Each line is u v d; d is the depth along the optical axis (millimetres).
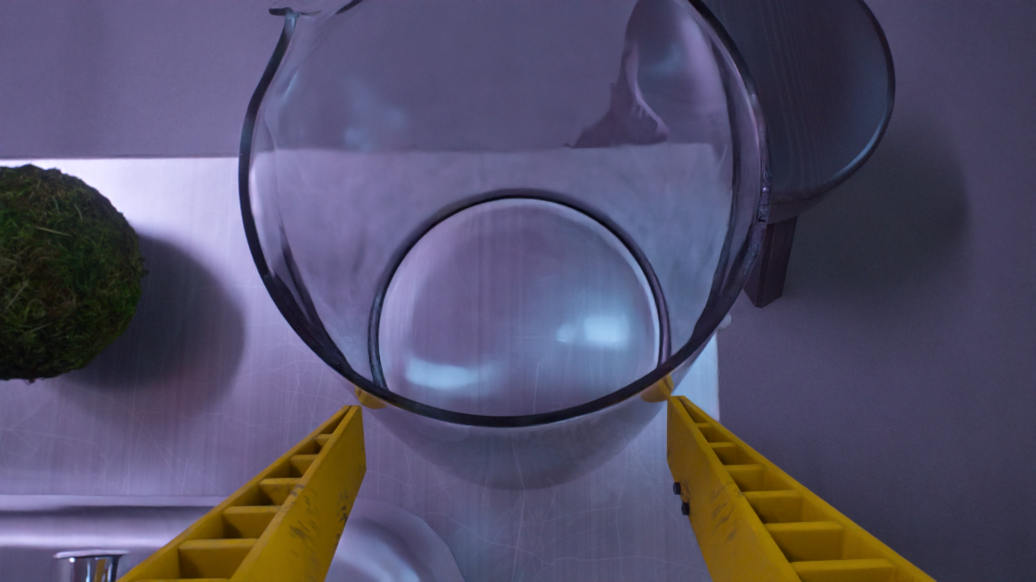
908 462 1176
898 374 1200
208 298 331
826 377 1200
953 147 1265
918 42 1298
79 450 320
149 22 1314
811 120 874
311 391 323
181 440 320
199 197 339
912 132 1270
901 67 1290
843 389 1196
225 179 340
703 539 146
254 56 1301
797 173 859
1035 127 1270
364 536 224
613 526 313
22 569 220
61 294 272
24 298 265
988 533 1156
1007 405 1190
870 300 1221
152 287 332
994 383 1196
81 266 274
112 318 290
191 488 317
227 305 330
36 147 1276
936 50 1296
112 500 260
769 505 125
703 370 324
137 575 105
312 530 136
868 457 1178
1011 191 1251
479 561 311
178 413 322
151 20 1315
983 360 1203
